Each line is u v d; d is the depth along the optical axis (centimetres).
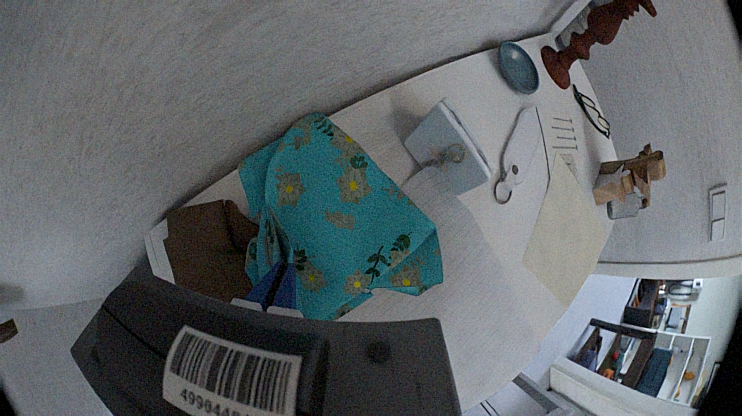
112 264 20.8
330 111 24.2
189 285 17.9
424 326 5.7
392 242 17.9
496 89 22.8
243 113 16.2
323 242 17.3
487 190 20.8
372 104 21.9
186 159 16.1
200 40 8.3
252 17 9.2
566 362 67.5
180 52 8.0
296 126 20.8
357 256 17.7
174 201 20.6
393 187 19.4
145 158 12.0
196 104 12.0
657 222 16.8
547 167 21.5
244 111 16.0
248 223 18.7
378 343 5.2
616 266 35.0
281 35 11.5
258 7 8.9
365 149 21.1
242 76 12.7
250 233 18.6
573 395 46.7
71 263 10.2
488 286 19.1
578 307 84.2
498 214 20.4
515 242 19.9
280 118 20.1
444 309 18.7
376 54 18.4
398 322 6.0
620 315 77.7
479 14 17.8
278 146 19.6
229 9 7.9
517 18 20.8
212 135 16.0
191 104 11.6
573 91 24.1
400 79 25.2
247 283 17.7
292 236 17.4
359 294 18.4
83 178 7.2
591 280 87.3
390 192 19.3
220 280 18.0
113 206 12.4
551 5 19.1
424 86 22.4
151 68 7.3
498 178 21.0
